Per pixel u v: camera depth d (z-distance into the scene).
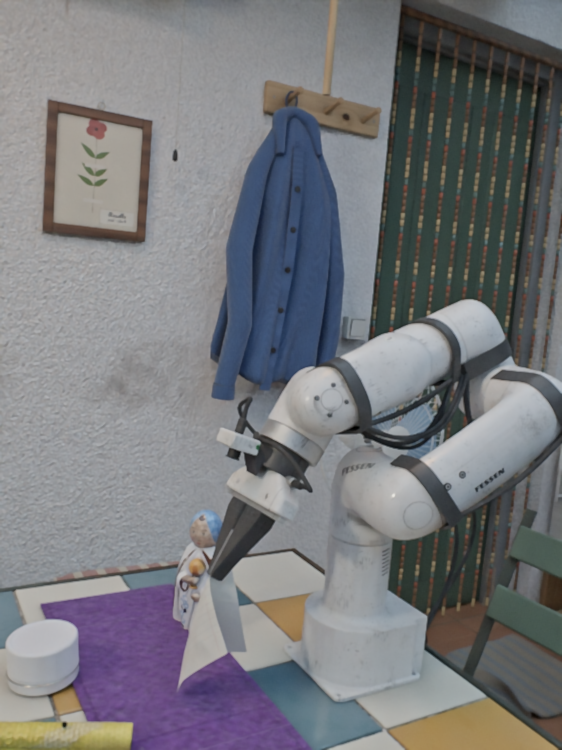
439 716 0.770
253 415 1.887
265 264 1.693
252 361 1.728
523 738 0.743
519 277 2.576
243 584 1.072
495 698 0.814
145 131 1.603
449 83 2.292
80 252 1.592
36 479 1.617
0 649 0.832
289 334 1.795
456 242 2.410
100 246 1.614
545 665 2.279
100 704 0.734
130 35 1.580
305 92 1.801
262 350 1.728
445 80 2.282
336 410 0.718
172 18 1.622
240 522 0.754
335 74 1.862
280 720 0.733
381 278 2.269
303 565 1.167
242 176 1.770
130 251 1.651
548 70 2.436
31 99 1.494
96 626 0.898
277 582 1.090
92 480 1.685
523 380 0.764
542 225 2.534
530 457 0.746
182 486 1.810
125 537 1.750
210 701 0.756
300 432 0.755
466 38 2.231
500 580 1.248
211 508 1.863
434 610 0.910
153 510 1.778
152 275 1.686
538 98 2.507
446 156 2.132
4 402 1.556
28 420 1.588
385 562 0.820
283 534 1.994
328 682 0.808
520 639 2.437
